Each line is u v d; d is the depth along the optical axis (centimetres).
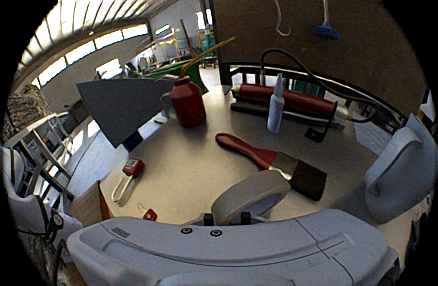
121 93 26.8
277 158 19.0
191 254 5.0
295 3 15.3
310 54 25.1
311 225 6.1
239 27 29.8
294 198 15.5
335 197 13.7
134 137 52.5
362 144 19.0
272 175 9.8
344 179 15.1
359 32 9.3
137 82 29.7
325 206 13.3
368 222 8.5
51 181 68.5
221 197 9.9
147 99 35.1
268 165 18.5
